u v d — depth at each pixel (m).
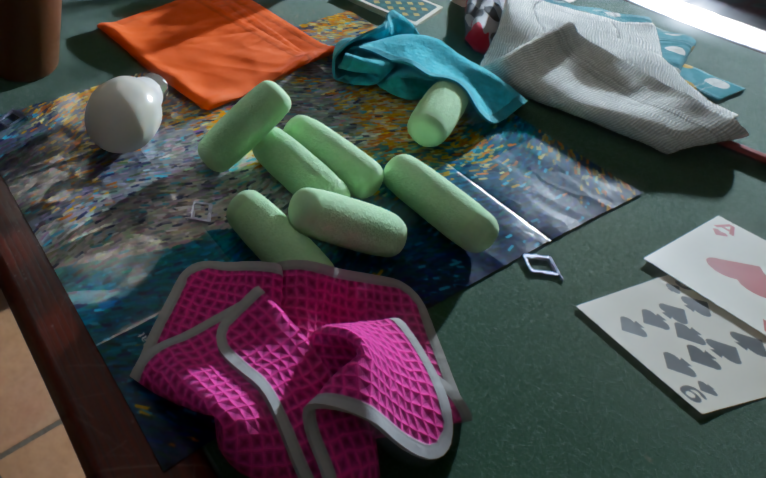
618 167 0.587
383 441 0.390
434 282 0.476
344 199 0.471
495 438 0.398
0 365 1.184
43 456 1.073
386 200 0.535
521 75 0.655
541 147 0.600
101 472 0.368
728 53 0.746
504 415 0.408
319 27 0.743
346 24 0.751
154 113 0.539
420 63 0.641
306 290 0.435
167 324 0.431
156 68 0.650
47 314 0.438
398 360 0.399
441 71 0.639
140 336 0.428
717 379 0.445
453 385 0.415
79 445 0.382
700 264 0.511
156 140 0.576
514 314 0.462
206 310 0.440
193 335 0.418
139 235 0.492
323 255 0.453
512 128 0.619
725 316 0.480
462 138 0.603
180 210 0.514
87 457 0.375
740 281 0.505
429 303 0.462
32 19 0.598
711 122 0.612
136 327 0.433
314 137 0.545
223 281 0.455
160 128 0.589
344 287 0.447
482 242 0.482
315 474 0.356
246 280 0.446
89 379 0.405
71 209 0.509
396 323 0.430
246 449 0.355
